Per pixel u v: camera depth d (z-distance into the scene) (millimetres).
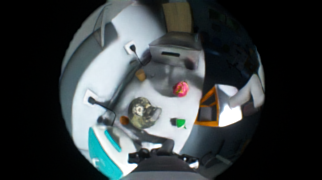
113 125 290
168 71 424
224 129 647
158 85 381
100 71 230
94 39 102
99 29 87
